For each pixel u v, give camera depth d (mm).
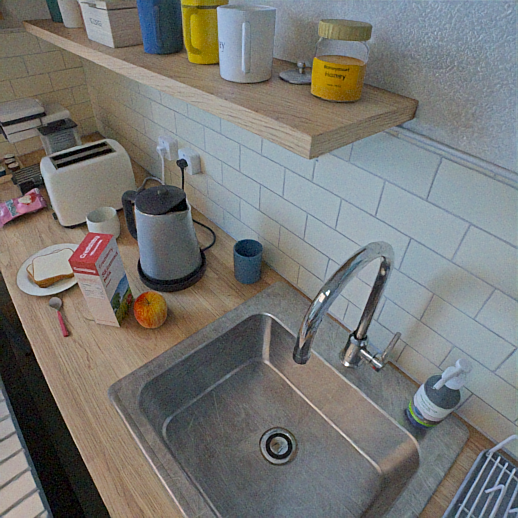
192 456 740
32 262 882
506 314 493
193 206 1146
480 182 445
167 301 850
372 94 473
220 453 747
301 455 747
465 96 420
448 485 554
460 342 579
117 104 1285
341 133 383
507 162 416
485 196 447
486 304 512
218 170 940
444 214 507
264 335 874
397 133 508
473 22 379
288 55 605
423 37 425
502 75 380
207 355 789
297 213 771
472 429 625
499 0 355
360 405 698
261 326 857
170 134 1060
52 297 846
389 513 522
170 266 834
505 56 371
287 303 852
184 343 759
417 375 696
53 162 975
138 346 753
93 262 655
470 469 567
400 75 472
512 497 524
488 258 480
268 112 401
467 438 609
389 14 444
